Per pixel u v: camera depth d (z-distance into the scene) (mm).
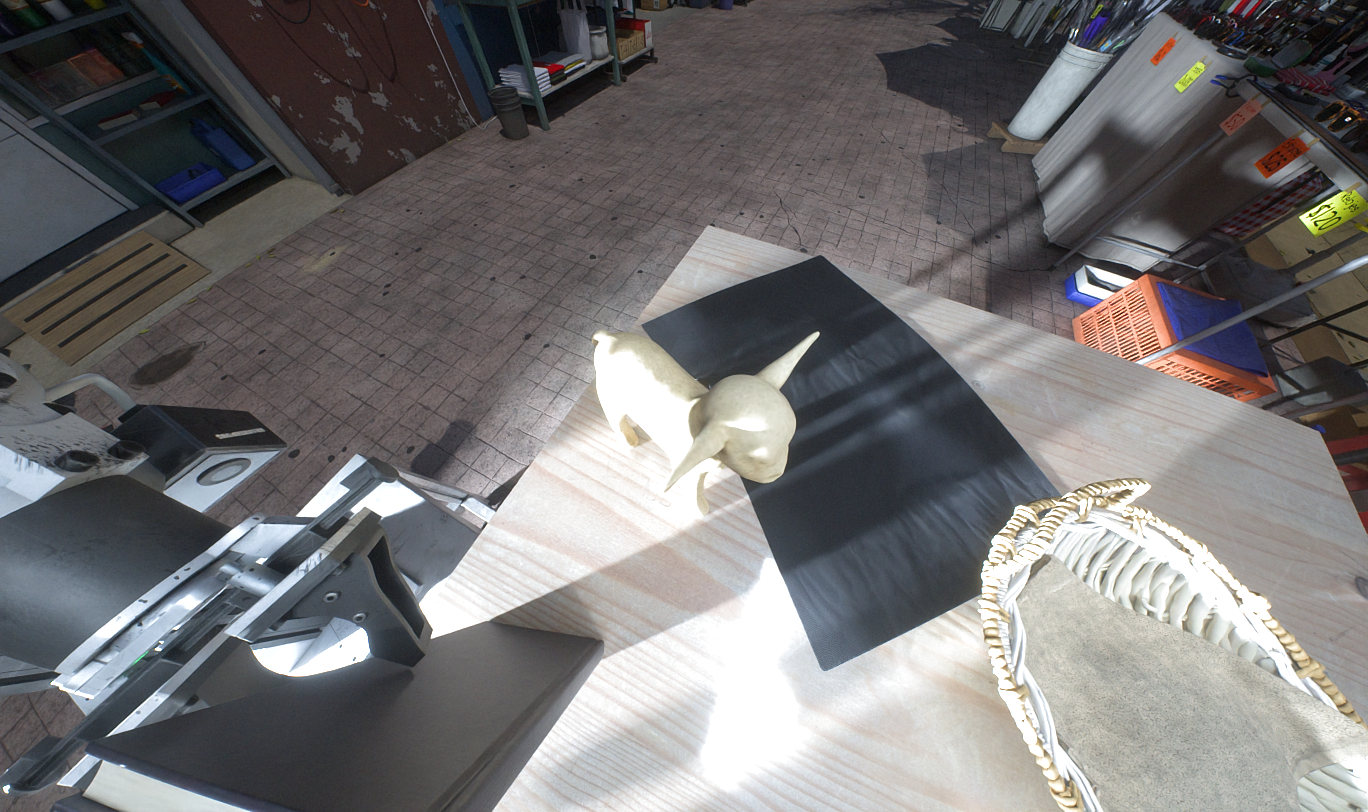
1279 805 155
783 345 373
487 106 2352
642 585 263
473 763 92
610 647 243
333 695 114
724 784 206
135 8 1313
